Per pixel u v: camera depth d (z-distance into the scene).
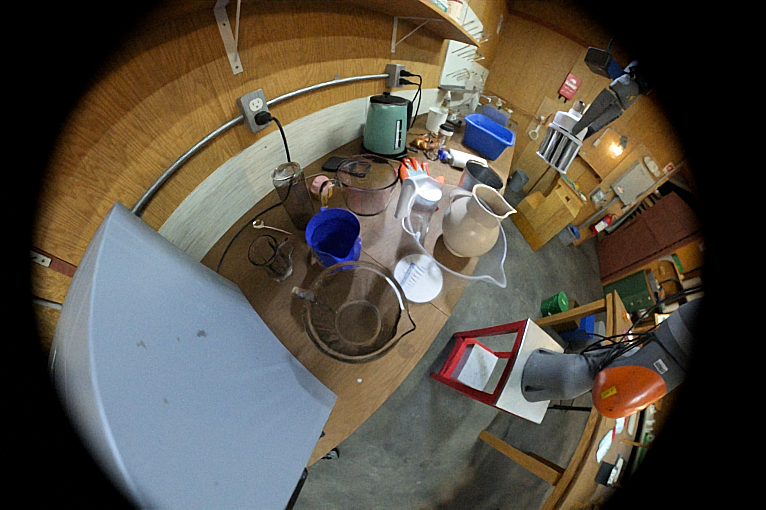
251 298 0.360
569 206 0.933
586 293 1.265
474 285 1.326
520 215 1.508
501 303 1.260
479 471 0.613
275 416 0.112
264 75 0.211
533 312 1.212
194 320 0.123
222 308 0.205
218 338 0.143
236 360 0.142
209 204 0.335
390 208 0.467
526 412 0.346
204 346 0.111
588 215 1.161
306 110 0.384
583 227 1.322
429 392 1.001
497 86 1.063
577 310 0.699
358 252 0.323
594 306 0.540
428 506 0.485
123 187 0.105
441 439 0.823
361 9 0.152
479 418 0.869
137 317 0.051
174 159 0.187
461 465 0.679
